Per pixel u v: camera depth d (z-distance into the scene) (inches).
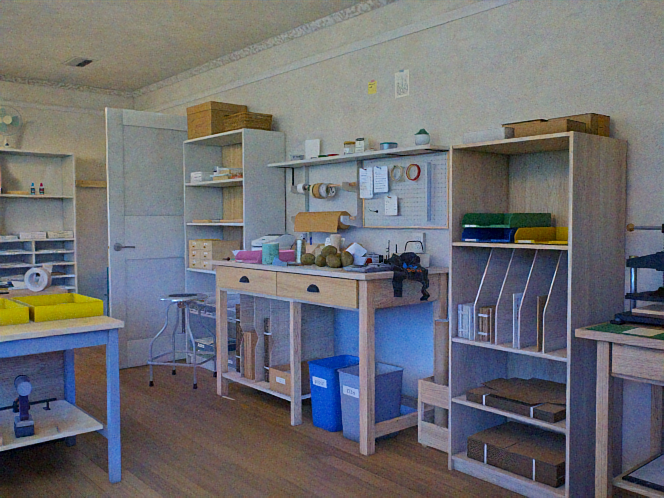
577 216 95.88
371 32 151.98
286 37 176.43
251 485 108.40
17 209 231.00
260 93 188.93
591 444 101.03
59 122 240.28
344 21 159.25
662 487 87.85
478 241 110.46
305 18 163.71
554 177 115.87
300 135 174.67
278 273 140.79
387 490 106.15
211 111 185.24
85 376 184.60
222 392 163.76
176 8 155.57
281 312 150.21
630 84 105.45
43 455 122.74
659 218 102.60
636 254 105.61
